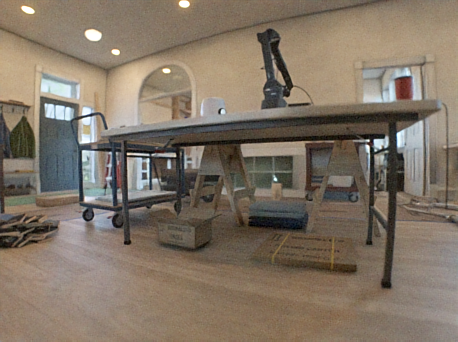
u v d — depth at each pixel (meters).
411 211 2.341
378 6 3.194
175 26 4.047
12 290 0.834
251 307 0.809
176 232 1.438
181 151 2.672
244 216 2.417
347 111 0.867
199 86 4.579
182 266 1.180
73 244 1.434
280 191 3.601
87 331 0.639
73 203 3.114
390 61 3.163
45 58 4.313
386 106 0.805
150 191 2.714
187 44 4.684
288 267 1.153
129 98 5.410
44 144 4.399
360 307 0.759
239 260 1.264
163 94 4.947
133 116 5.356
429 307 0.717
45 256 1.200
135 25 3.913
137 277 1.033
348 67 3.441
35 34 3.863
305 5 3.427
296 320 0.719
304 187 3.696
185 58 4.709
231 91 4.296
